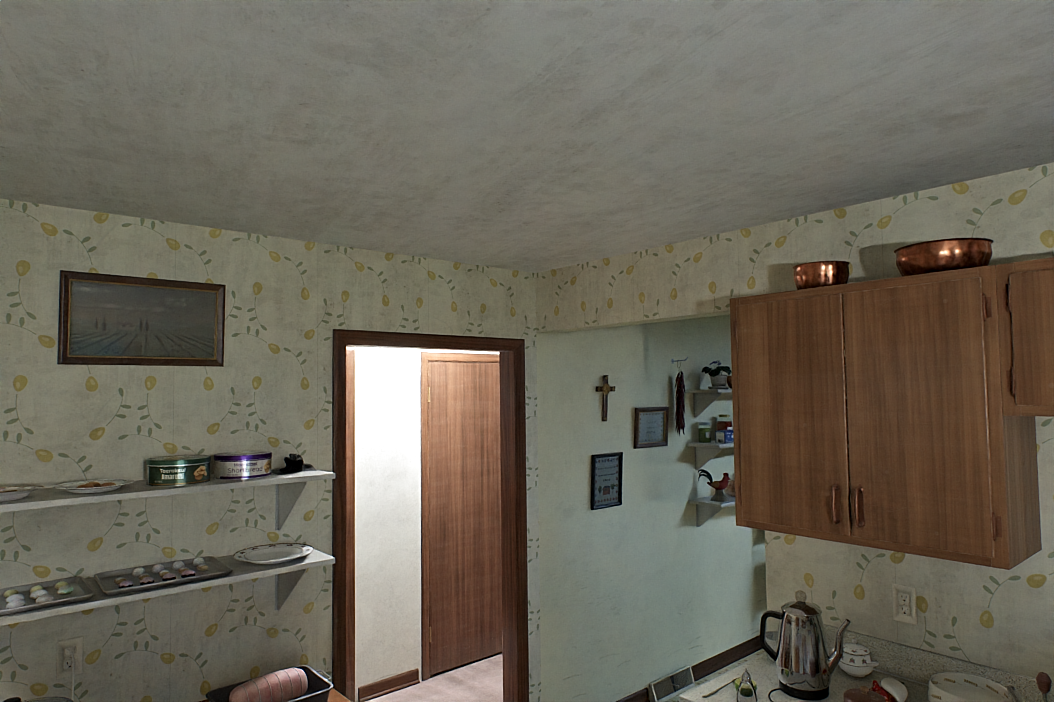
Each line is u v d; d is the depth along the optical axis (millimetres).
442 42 1176
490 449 4681
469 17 1098
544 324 3432
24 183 1924
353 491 3984
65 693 2115
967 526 1712
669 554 4109
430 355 4379
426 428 4337
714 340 4525
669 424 4167
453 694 4042
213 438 2434
